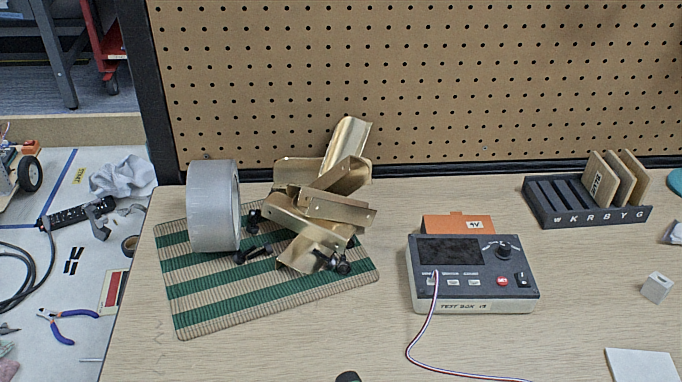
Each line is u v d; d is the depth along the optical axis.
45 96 2.732
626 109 0.804
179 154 0.781
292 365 0.571
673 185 0.818
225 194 0.619
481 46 0.718
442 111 0.776
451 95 0.761
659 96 0.795
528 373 0.572
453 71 0.738
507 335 0.609
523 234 0.737
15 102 2.679
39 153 1.485
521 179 0.832
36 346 1.016
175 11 0.652
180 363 0.569
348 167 0.667
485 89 0.760
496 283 0.620
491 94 0.766
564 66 0.749
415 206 0.776
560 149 0.840
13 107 2.643
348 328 0.610
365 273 0.668
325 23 0.679
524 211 0.774
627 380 0.563
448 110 0.776
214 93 0.725
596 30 0.719
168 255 0.682
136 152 1.502
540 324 0.622
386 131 0.789
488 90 0.762
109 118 1.470
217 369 0.565
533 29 0.710
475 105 0.775
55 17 2.993
